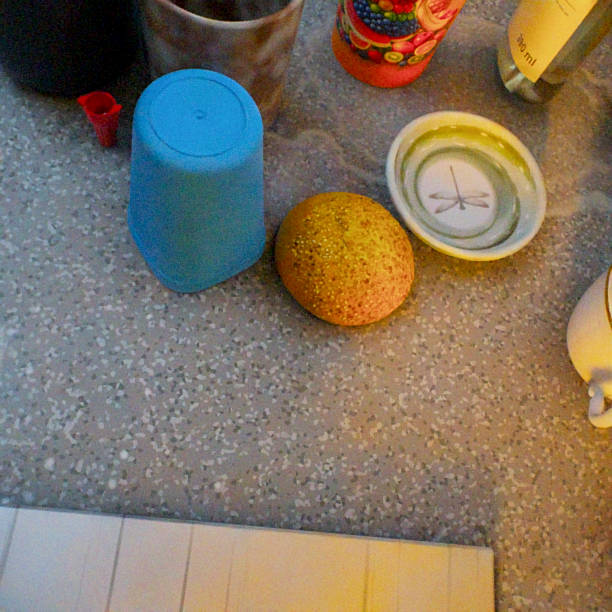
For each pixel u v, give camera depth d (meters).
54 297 0.301
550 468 0.319
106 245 0.315
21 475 0.271
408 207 0.342
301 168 0.353
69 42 0.298
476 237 0.347
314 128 0.364
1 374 0.284
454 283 0.346
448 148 0.365
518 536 0.304
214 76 0.243
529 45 0.363
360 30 0.348
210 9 0.341
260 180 0.265
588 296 0.307
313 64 0.380
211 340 0.308
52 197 0.318
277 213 0.340
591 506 0.316
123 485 0.278
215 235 0.273
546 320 0.349
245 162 0.237
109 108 0.316
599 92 0.419
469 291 0.346
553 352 0.343
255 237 0.303
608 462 0.326
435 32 0.343
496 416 0.323
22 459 0.274
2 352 0.288
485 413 0.323
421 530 0.296
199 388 0.299
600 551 0.309
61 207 0.317
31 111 0.333
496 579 0.295
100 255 0.313
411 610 0.267
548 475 0.318
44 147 0.327
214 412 0.297
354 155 0.363
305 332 0.319
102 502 0.274
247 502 0.285
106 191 0.325
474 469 0.311
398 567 0.272
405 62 0.362
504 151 0.364
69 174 0.325
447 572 0.275
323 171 0.355
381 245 0.304
